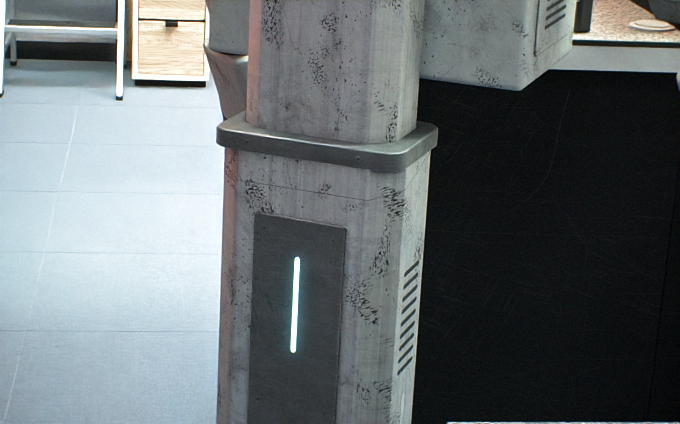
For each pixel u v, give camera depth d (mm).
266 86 1219
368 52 1180
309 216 1219
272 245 1236
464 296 2007
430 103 1922
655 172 1982
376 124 1200
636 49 1892
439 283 1998
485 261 1995
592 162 1969
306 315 1242
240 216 1242
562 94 1936
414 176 1226
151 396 2896
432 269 1991
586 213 1989
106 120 4887
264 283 1248
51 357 3050
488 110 1933
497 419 2067
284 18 1198
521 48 1243
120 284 3466
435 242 1980
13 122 4804
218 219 3961
